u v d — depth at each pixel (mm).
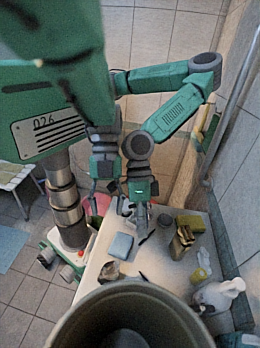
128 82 537
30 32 96
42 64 132
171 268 458
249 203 406
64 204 632
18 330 768
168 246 514
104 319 281
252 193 401
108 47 951
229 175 542
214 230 572
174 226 588
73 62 128
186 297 394
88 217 1089
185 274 445
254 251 348
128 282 244
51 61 124
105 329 300
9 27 90
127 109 1182
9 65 251
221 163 621
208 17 765
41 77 308
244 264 371
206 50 861
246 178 440
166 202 1682
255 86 449
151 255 490
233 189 500
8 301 870
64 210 636
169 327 252
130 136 352
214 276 441
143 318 292
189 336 217
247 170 441
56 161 514
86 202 1557
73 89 171
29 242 1208
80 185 1781
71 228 707
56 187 580
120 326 321
